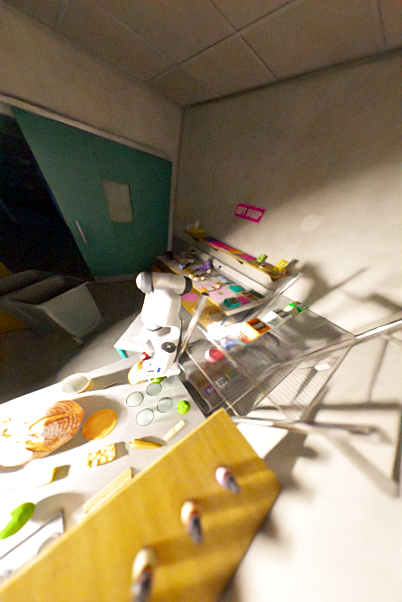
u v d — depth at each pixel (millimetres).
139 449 568
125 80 1227
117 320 2039
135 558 216
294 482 301
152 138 1561
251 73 927
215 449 327
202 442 332
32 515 424
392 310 947
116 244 2192
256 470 313
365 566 166
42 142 1237
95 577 201
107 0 721
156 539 231
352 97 763
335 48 690
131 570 209
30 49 976
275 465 369
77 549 213
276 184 1155
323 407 473
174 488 273
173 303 519
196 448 322
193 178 1755
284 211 1185
